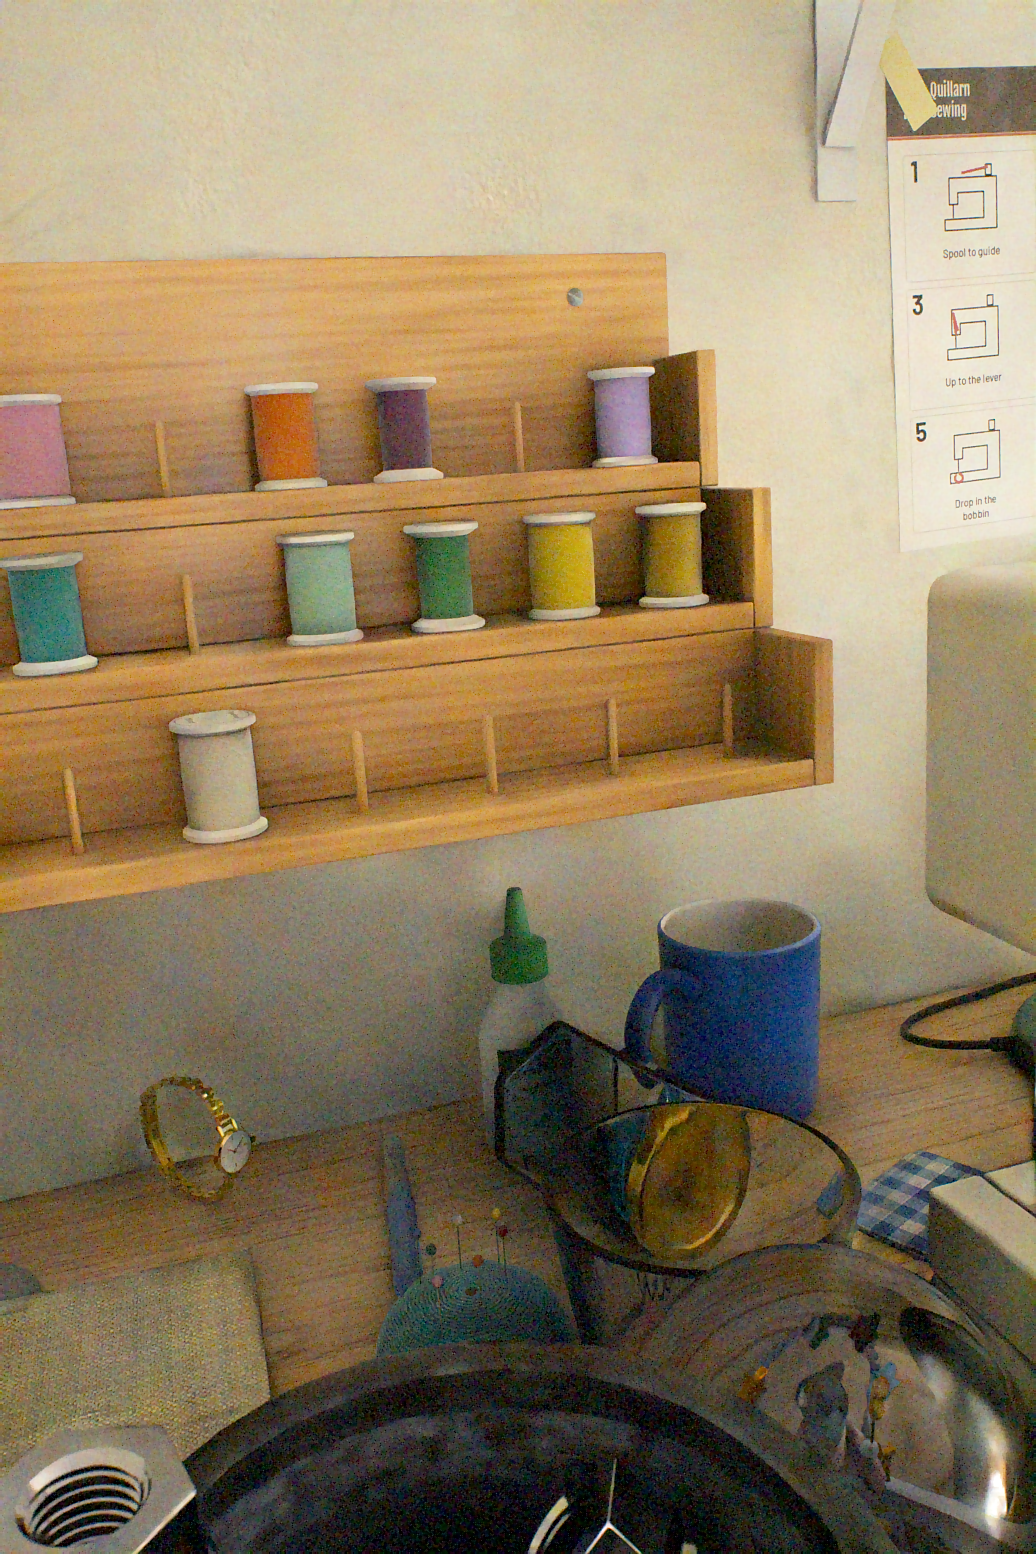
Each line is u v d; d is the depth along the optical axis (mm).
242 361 582
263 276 577
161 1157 610
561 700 557
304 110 578
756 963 597
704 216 648
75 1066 632
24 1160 633
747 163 650
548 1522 165
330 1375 171
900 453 711
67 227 557
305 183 585
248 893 642
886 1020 738
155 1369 481
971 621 343
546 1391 172
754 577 576
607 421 607
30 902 453
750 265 662
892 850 764
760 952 597
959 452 723
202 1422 450
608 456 612
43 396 522
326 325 590
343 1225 572
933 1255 405
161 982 637
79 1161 642
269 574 555
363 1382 169
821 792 740
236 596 553
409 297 600
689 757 564
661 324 642
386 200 597
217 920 640
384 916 668
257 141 575
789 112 652
